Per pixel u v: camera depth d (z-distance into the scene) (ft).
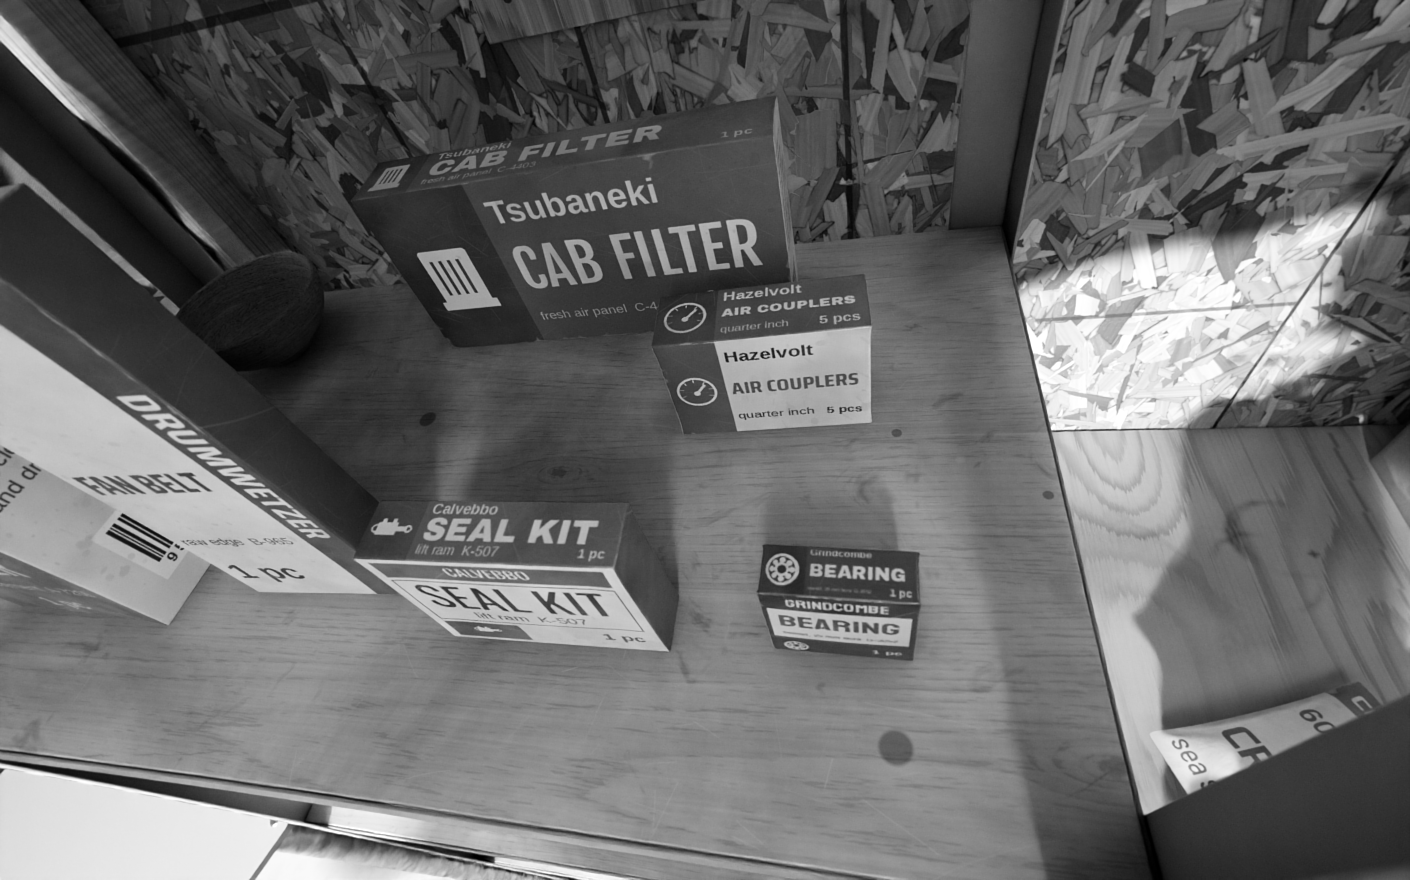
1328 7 1.435
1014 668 0.905
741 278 1.342
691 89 1.763
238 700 1.154
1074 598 0.943
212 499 0.979
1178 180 1.771
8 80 1.546
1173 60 1.549
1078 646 0.903
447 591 0.959
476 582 0.913
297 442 0.965
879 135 1.790
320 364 1.727
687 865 1.989
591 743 0.972
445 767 0.999
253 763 1.075
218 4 1.764
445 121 1.940
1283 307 2.042
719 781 0.902
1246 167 1.721
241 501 0.975
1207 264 1.959
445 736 1.029
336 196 2.220
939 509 1.076
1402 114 1.579
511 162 1.246
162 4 1.787
